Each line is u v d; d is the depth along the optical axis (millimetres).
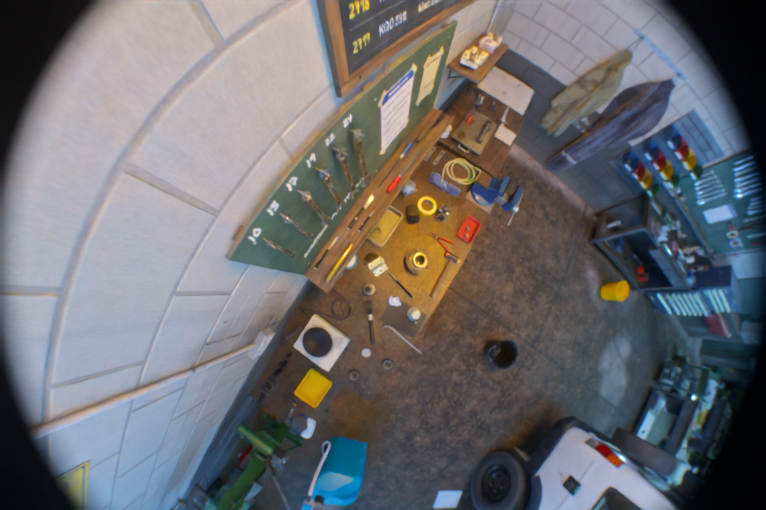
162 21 91
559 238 2194
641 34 545
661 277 1755
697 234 1136
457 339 2051
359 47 338
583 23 779
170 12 91
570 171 2079
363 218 903
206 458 1000
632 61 736
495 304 2095
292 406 1188
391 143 834
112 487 235
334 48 288
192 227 300
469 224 1268
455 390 1981
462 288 2117
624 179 1567
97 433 195
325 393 1201
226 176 311
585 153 1682
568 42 982
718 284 952
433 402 1965
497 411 1939
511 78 1542
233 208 371
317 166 493
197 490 987
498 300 2101
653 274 1902
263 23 180
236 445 1819
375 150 741
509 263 2151
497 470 1674
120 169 148
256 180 385
